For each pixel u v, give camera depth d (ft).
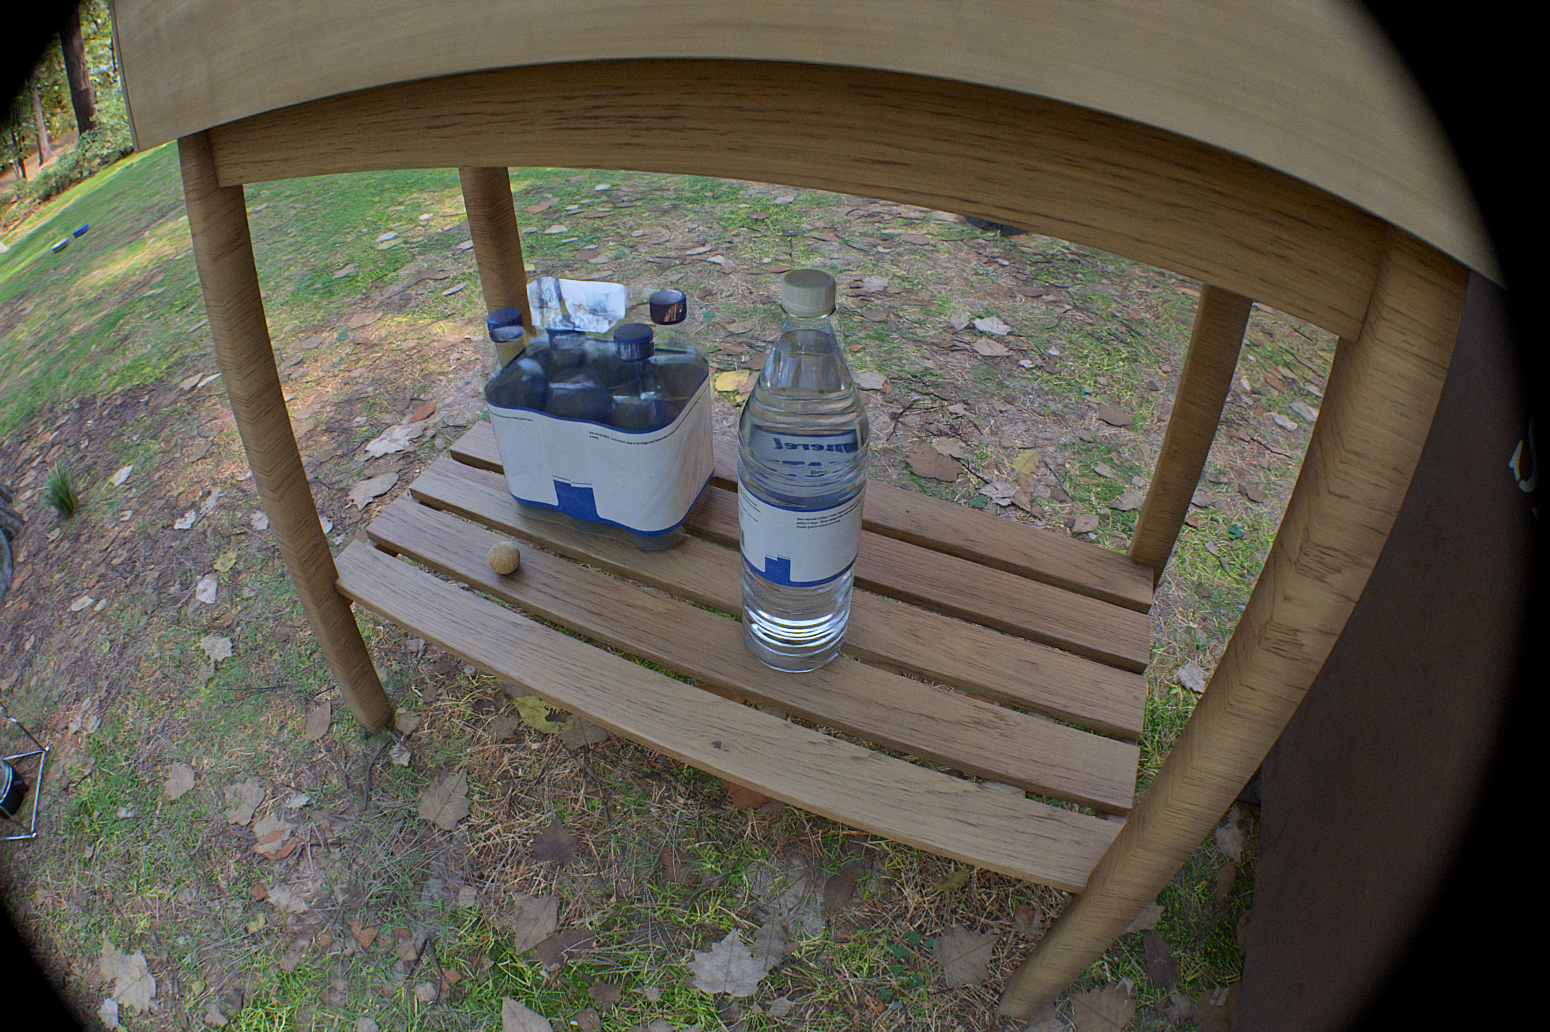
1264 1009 1.131
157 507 3.801
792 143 0.814
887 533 2.378
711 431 2.334
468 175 2.291
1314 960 1.033
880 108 0.738
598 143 0.922
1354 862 1.066
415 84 0.966
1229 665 0.945
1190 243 0.659
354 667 2.450
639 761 2.605
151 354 5.612
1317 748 1.489
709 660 1.998
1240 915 1.867
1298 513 0.770
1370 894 0.938
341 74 0.851
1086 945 1.404
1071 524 3.421
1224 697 0.927
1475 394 0.963
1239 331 1.506
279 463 1.878
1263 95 0.430
